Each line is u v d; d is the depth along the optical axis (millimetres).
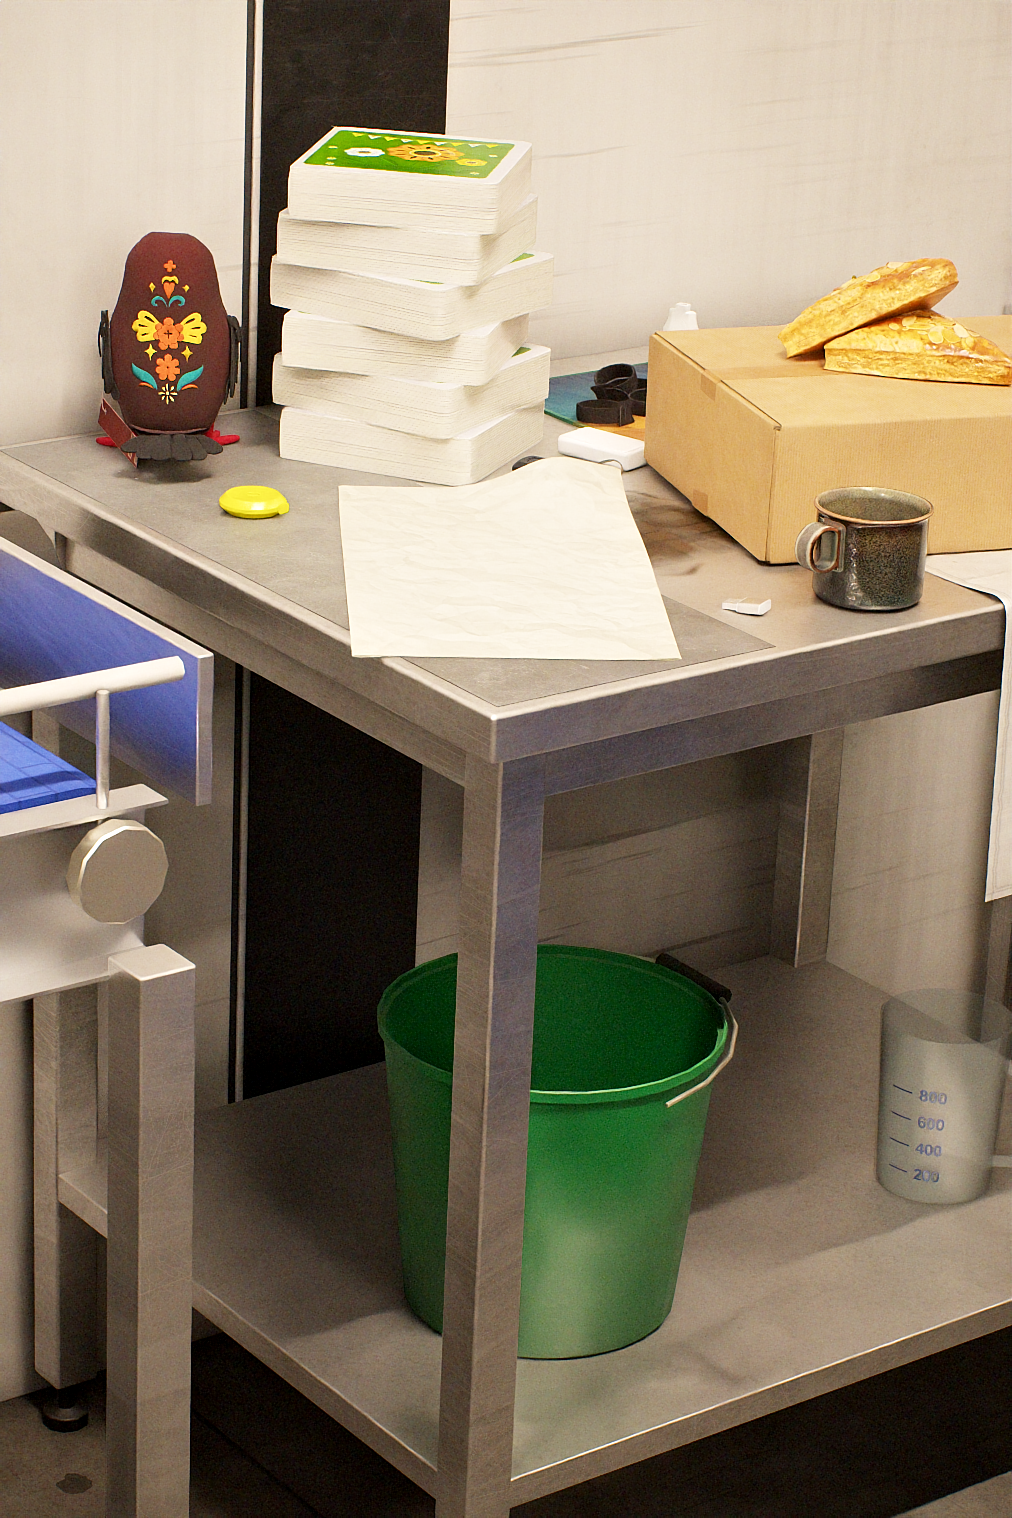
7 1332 3264
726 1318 2969
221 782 3214
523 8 3146
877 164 3436
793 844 3564
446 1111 2826
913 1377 3388
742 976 3573
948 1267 3061
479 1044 2594
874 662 2649
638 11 3218
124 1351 2403
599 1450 2784
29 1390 3299
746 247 3374
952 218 3514
